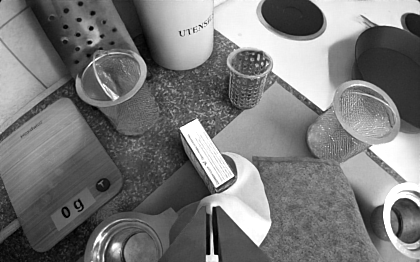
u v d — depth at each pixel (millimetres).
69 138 299
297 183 277
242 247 80
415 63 422
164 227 221
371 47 428
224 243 83
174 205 284
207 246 96
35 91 333
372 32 406
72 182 274
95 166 285
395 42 423
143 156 312
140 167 305
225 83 369
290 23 454
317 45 441
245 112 345
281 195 273
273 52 427
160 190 291
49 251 253
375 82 393
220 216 111
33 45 284
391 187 302
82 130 305
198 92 360
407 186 246
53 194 266
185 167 305
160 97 353
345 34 461
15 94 307
